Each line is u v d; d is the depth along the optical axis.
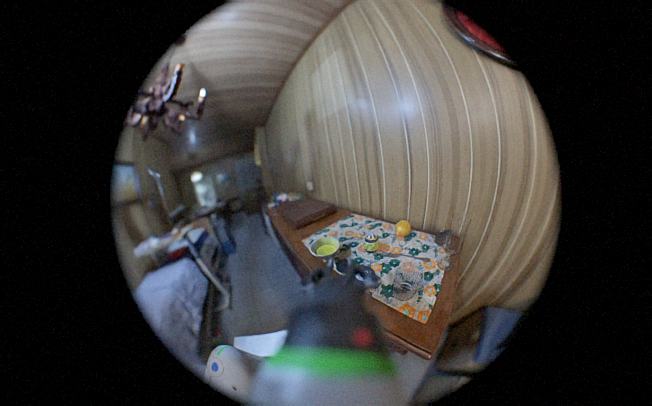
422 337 0.112
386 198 0.672
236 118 1.605
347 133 0.731
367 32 0.259
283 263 1.569
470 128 0.226
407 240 0.473
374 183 0.707
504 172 0.158
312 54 0.616
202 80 0.384
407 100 0.379
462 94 0.186
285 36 0.391
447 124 0.297
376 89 0.458
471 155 0.262
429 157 0.416
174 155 1.219
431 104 0.309
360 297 0.111
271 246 2.008
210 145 2.084
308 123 1.022
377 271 0.360
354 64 0.452
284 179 2.083
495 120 0.126
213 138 1.841
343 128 0.740
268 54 0.551
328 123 0.827
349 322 0.060
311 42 0.528
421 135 0.407
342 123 0.730
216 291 0.851
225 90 0.767
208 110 0.910
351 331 0.051
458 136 0.280
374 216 0.782
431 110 0.322
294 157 1.475
